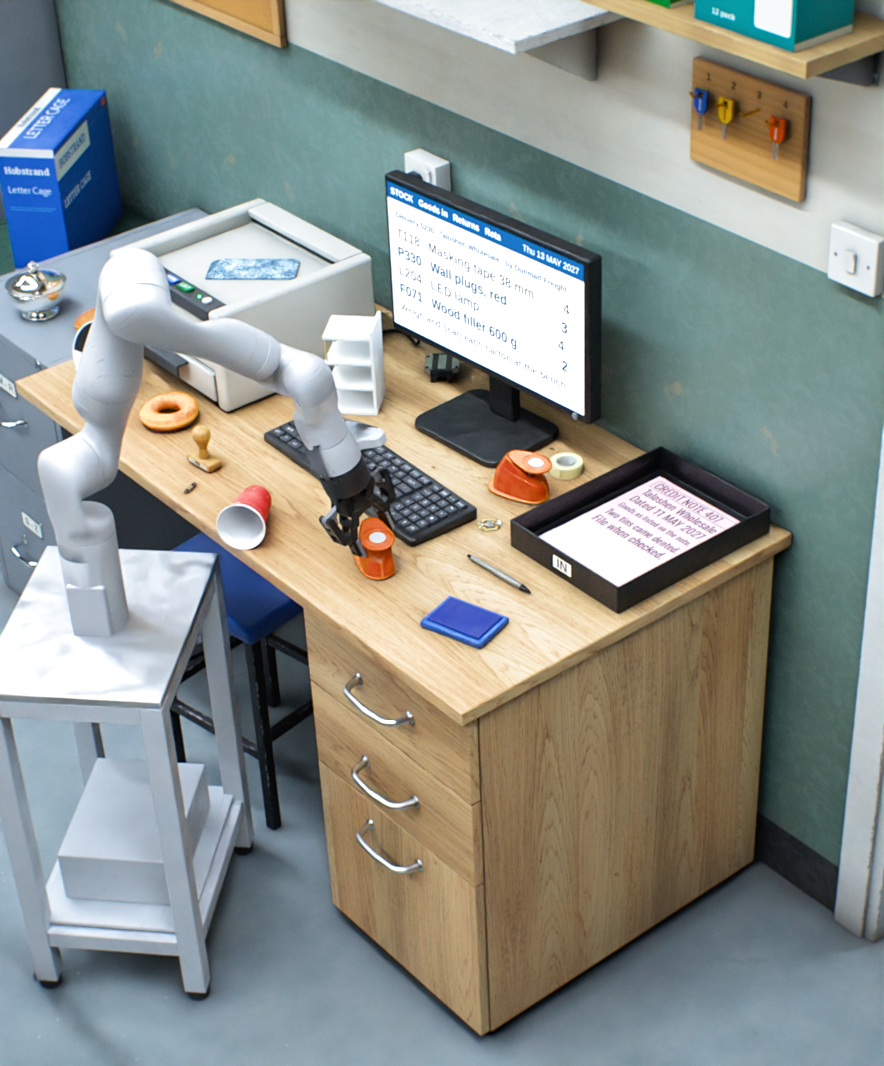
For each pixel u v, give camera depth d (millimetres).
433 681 2891
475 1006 3210
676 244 3122
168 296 2674
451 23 2923
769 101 2820
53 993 3395
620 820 3222
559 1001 3333
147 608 3199
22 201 4187
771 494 3174
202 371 3550
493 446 3395
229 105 4041
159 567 3293
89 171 4313
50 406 3602
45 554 3340
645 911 3391
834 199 2816
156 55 4200
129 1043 3295
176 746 3818
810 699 3297
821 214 2848
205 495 3332
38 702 3033
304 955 3446
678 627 3094
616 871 3279
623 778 3175
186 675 3772
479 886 3055
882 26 2593
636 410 3367
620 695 3073
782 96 2796
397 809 3081
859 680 3157
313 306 3563
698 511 3208
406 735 3032
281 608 3485
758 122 2853
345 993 3369
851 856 3350
